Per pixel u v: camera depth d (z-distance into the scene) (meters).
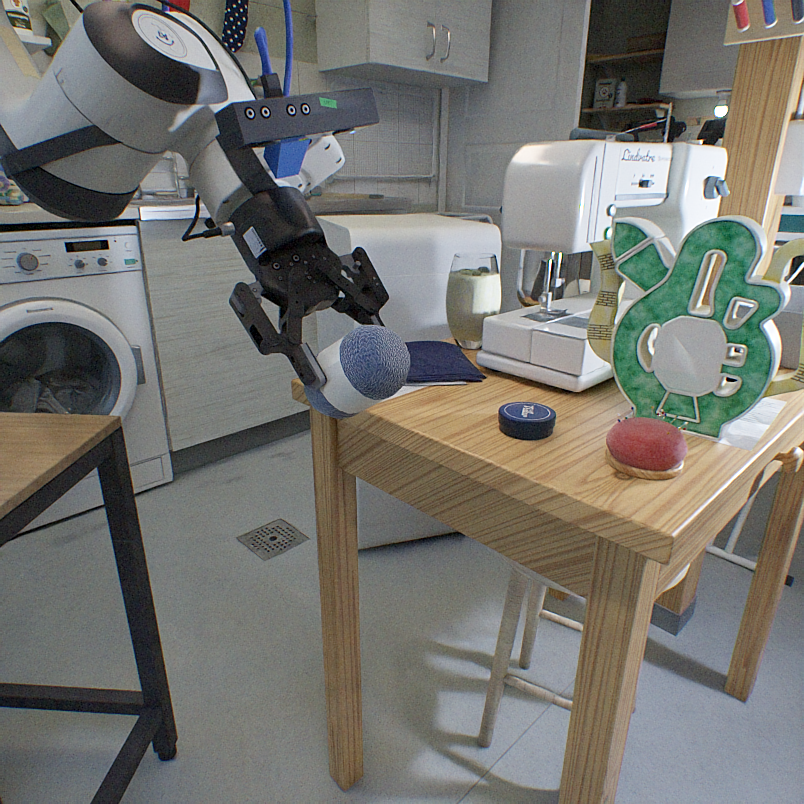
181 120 0.460
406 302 1.403
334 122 0.441
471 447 0.579
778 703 1.187
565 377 0.703
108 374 1.798
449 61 2.703
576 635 1.360
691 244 0.560
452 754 1.079
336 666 0.917
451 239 1.392
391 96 2.956
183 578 1.544
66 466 0.731
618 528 0.469
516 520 0.588
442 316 1.444
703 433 0.602
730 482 0.518
